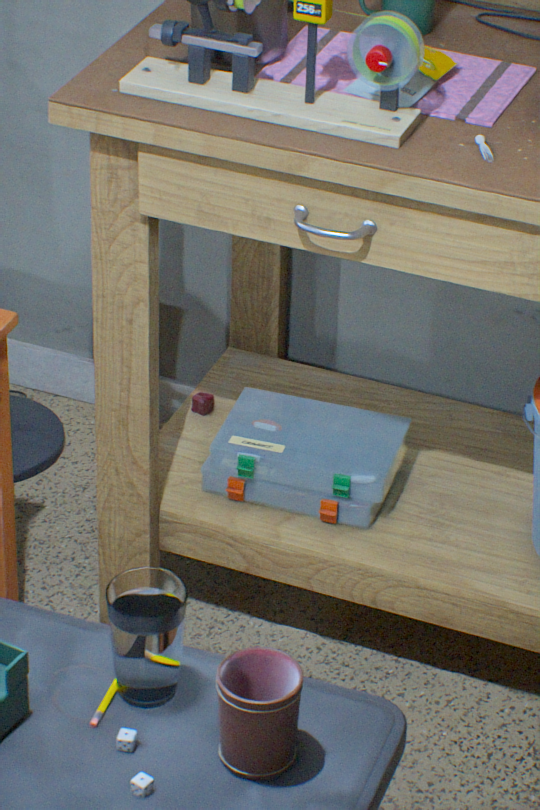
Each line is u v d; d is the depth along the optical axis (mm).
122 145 2850
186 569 3433
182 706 2072
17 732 2033
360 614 3347
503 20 3081
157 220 2928
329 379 3521
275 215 2787
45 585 3387
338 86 2857
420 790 3012
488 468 3313
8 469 3029
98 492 3174
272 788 1978
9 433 3005
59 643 2148
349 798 1970
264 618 3332
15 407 3781
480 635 3077
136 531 3183
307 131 2745
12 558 3113
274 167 2728
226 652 3258
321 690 2099
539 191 2619
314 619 3333
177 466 3292
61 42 3500
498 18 3087
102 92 2829
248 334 3573
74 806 1950
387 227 2731
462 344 3489
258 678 2012
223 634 3295
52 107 2815
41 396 3859
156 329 3016
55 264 3732
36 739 2026
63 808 1948
